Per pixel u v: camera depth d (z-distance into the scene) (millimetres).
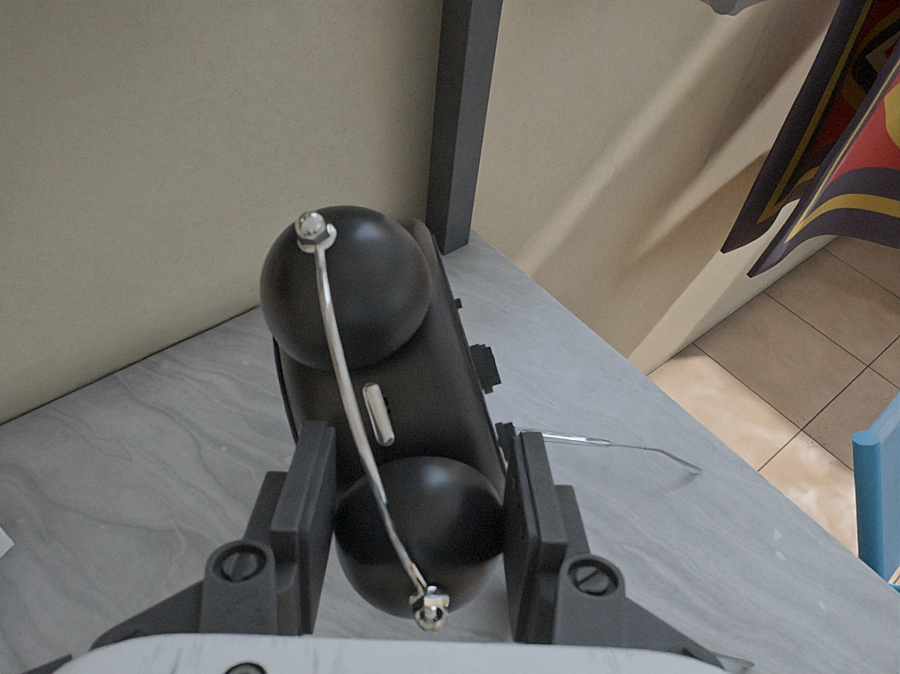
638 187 902
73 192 407
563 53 625
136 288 482
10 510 436
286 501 136
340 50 467
